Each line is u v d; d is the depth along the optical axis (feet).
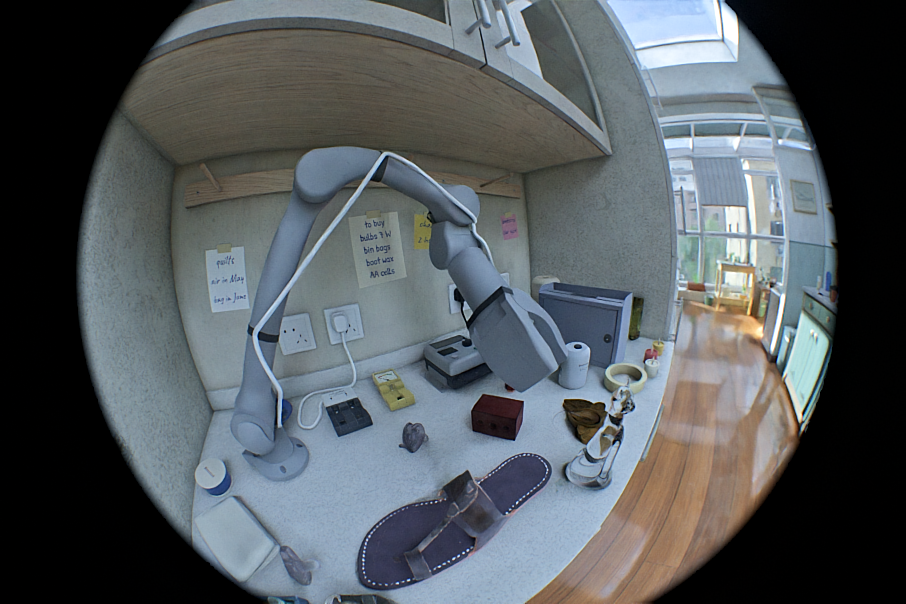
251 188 1.105
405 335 1.985
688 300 9.475
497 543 0.444
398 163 1.040
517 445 0.984
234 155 1.003
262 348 0.718
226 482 0.402
